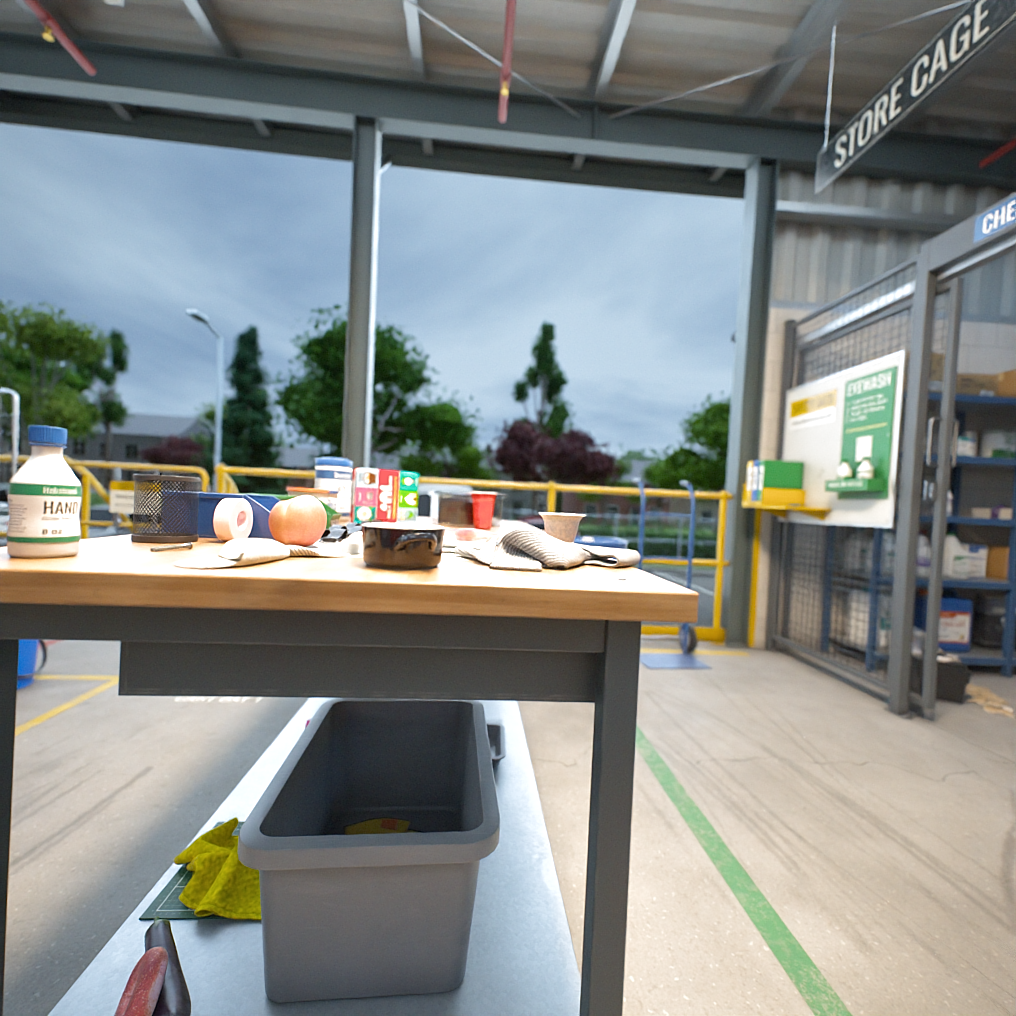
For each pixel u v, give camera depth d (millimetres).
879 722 2366
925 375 2429
